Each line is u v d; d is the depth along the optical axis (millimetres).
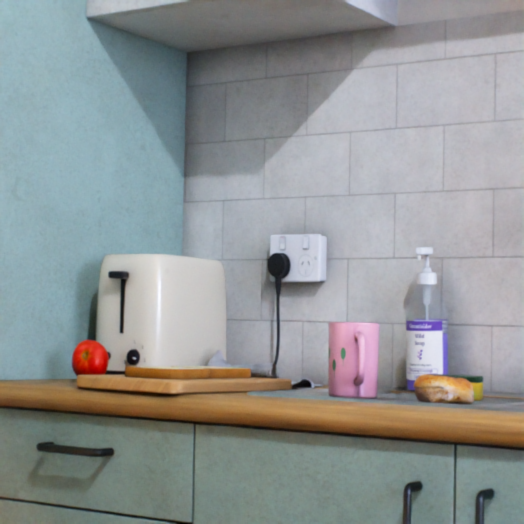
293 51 2487
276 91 2505
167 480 1895
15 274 2212
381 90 2371
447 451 1639
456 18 2291
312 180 2448
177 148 2609
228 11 2294
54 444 1983
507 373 2203
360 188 2387
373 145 2376
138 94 2502
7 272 2196
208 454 1854
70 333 2331
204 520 1853
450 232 2278
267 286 2496
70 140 2334
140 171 2506
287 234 2475
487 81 2251
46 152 2280
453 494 1633
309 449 1757
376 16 2298
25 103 2236
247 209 2531
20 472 2066
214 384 1937
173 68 2599
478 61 2262
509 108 2225
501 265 2219
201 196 2598
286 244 2439
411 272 2318
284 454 1780
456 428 1611
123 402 1924
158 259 2235
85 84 2370
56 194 2301
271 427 1818
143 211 2513
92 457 1980
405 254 2327
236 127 2556
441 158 2295
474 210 2253
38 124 2263
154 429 1913
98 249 2398
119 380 1930
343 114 2416
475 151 2257
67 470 2008
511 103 2223
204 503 1854
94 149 2390
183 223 2621
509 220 2215
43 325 2271
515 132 2216
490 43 2251
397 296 2332
